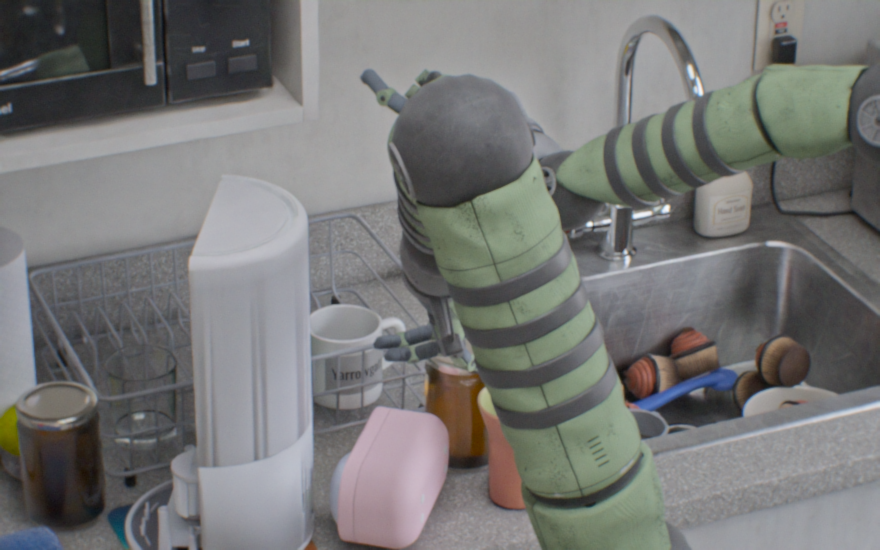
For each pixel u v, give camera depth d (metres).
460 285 1.768
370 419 2.571
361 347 2.653
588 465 1.810
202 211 2.931
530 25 3.003
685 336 3.120
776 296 3.179
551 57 3.036
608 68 3.079
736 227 3.162
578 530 1.830
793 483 2.668
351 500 2.481
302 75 2.418
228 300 2.311
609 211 3.076
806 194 3.277
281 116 2.429
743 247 3.142
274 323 2.351
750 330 3.197
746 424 2.749
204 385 2.351
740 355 3.207
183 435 2.616
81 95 2.356
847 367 3.069
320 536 2.547
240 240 2.328
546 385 1.783
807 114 2.115
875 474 2.713
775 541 2.750
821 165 3.265
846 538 2.794
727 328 3.181
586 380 1.794
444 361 2.597
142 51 2.343
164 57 2.383
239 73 2.415
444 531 2.558
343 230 3.001
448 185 1.720
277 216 2.375
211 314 2.314
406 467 2.491
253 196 2.414
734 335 3.190
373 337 2.700
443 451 2.579
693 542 2.699
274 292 2.335
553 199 2.302
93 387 2.571
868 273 3.082
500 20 2.982
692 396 3.139
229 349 2.336
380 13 2.909
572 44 3.040
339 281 3.033
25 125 2.346
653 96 3.126
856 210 3.195
